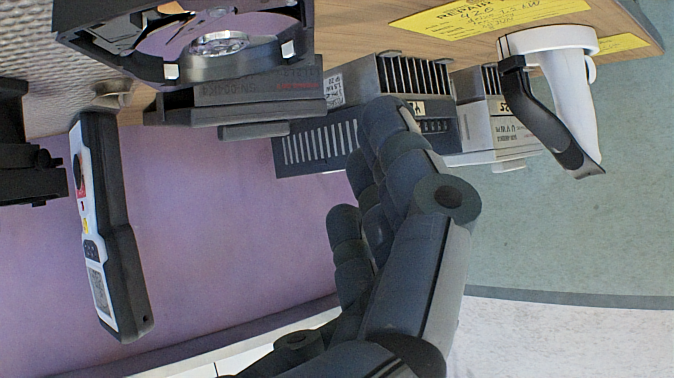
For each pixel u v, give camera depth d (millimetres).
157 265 565
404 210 91
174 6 169
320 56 362
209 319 608
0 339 406
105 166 390
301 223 717
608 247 630
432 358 62
